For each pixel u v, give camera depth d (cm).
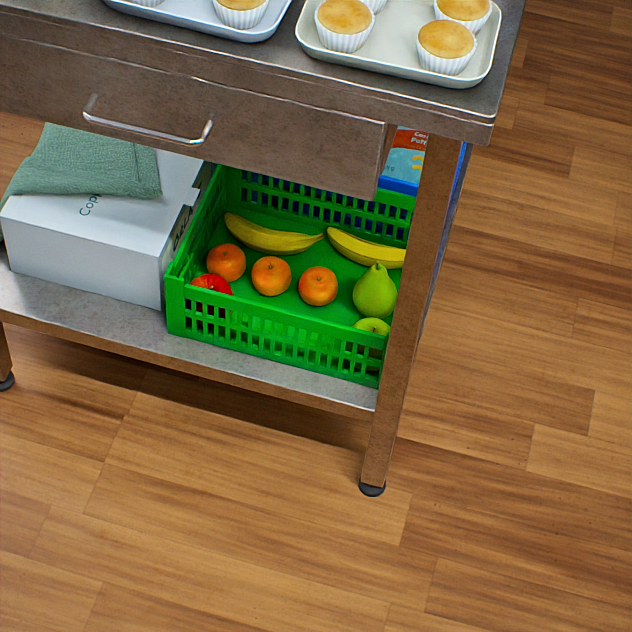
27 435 200.6
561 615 187.1
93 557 188.3
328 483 198.7
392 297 183.4
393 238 194.7
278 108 130.7
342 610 185.6
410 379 211.9
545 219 236.1
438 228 142.8
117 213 180.0
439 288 224.3
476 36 129.9
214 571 188.2
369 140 130.7
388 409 176.1
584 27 272.0
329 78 125.0
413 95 124.2
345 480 199.3
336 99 127.1
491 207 237.1
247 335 184.0
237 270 187.1
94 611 183.0
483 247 230.9
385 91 124.3
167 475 197.8
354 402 178.7
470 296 223.6
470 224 234.2
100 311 185.8
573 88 259.4
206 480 197.7
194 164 186.9
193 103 133.6
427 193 138.7
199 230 187.4
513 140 248.6
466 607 187.1
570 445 205.8
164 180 184.5
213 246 194.0
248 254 193.4
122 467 198.2
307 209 198.7
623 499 200.0
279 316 172.5
